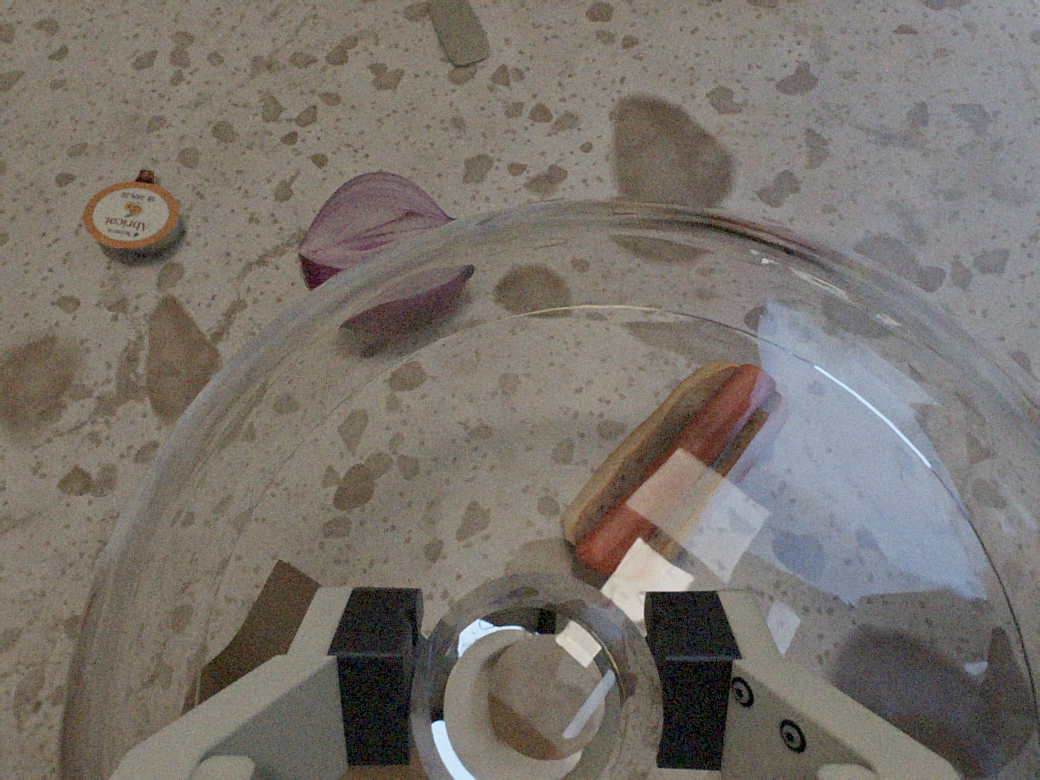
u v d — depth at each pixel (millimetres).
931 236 403
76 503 381
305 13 482
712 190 420
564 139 438
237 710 82
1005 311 386
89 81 473
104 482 384
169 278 422
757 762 90
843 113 432
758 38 454
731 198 418
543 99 448
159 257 427
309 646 94
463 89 454
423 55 465
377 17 477
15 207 444
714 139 432
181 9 489
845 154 423
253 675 88
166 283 421
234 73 469
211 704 83
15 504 383
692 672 92
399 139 444
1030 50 439
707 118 437
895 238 404
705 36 457
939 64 440
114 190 423
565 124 441
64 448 391
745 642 94
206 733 79
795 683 87
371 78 461
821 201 414
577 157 433
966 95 432
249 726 81
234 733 80
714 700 94
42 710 348
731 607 101
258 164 444
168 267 424
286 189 437
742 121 435
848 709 82
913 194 412
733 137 431
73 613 362
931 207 409
